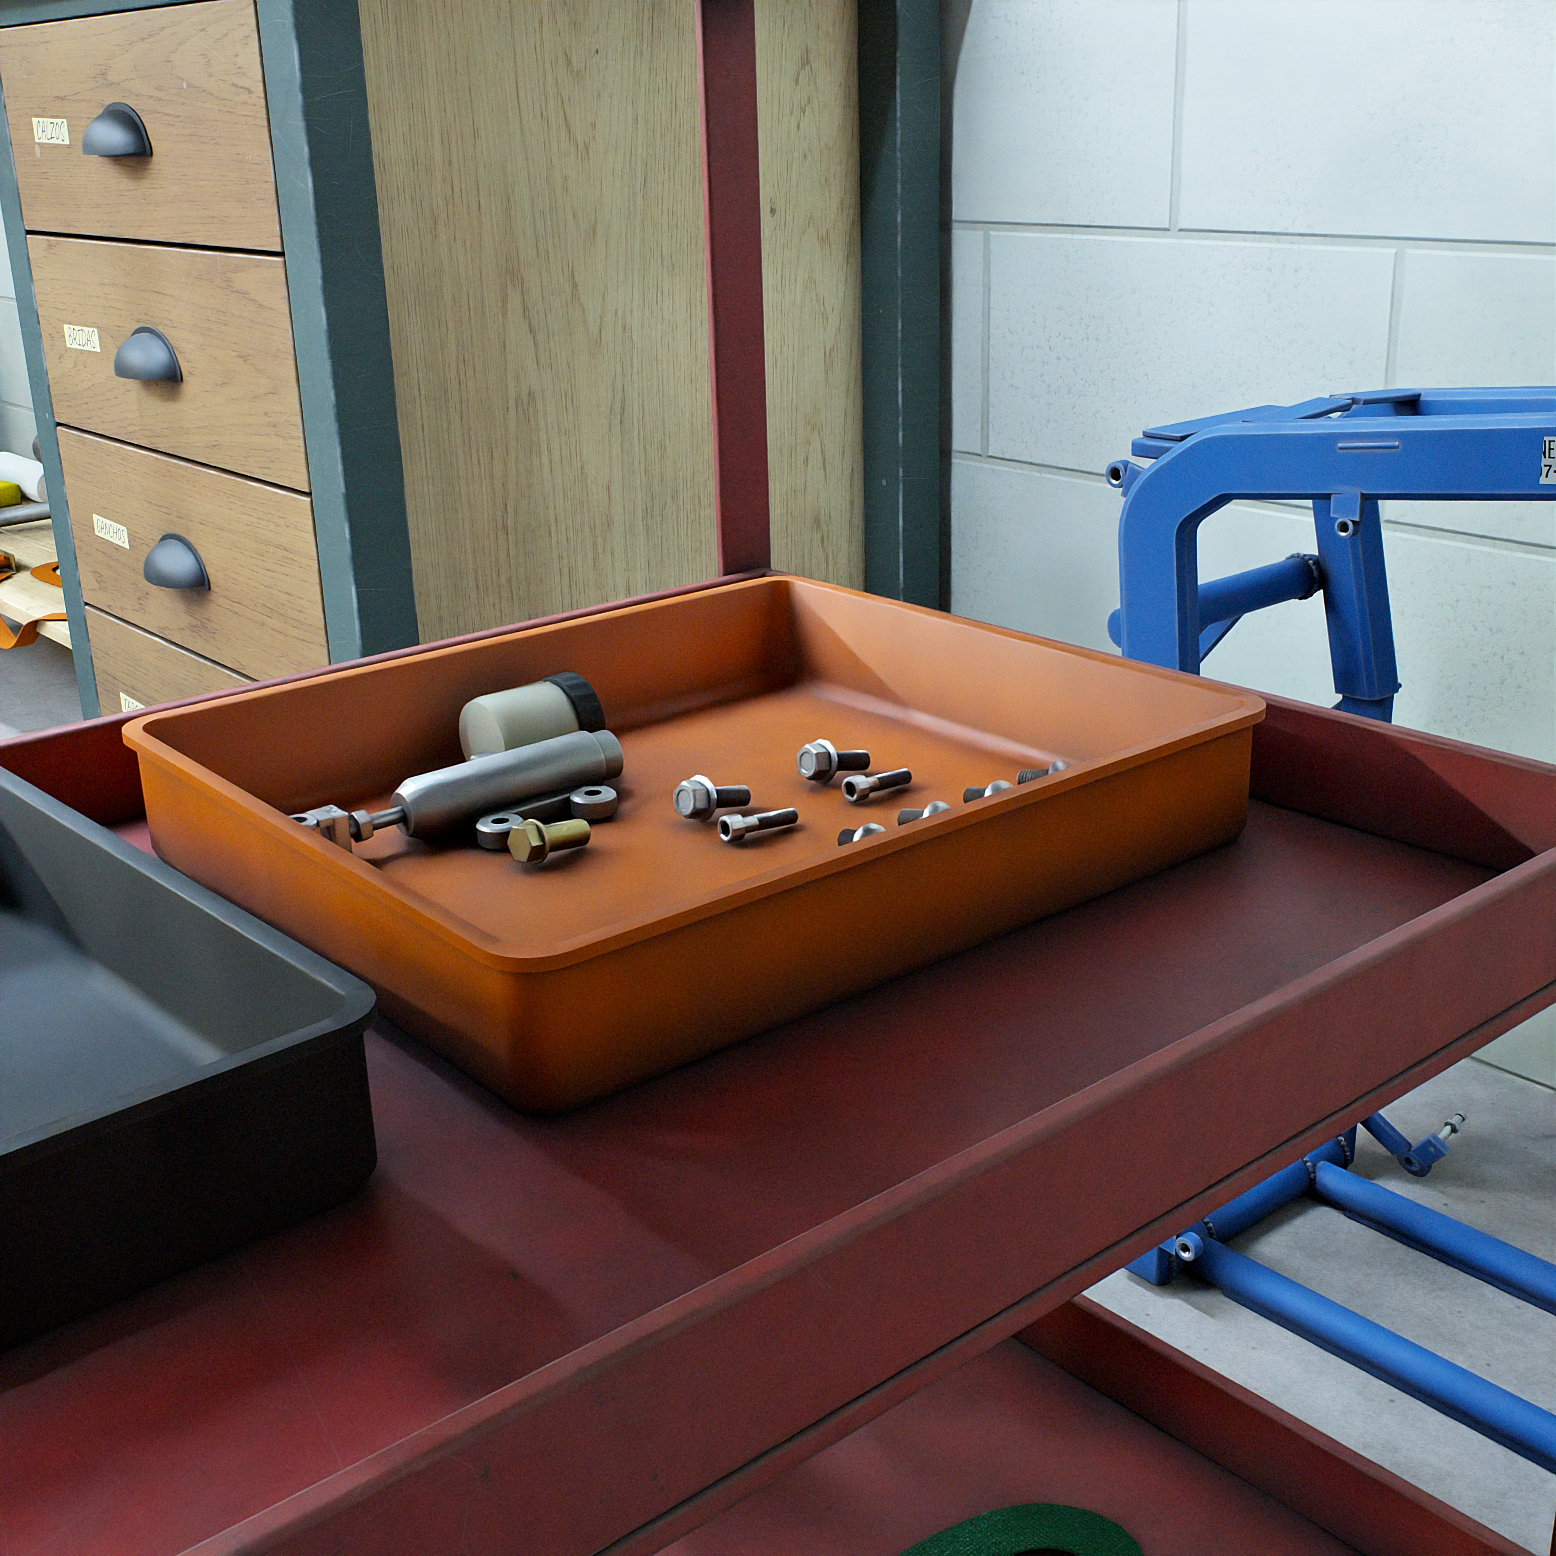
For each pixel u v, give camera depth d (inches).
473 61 53.38
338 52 48.70
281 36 48.33
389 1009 21.12
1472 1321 44.87
